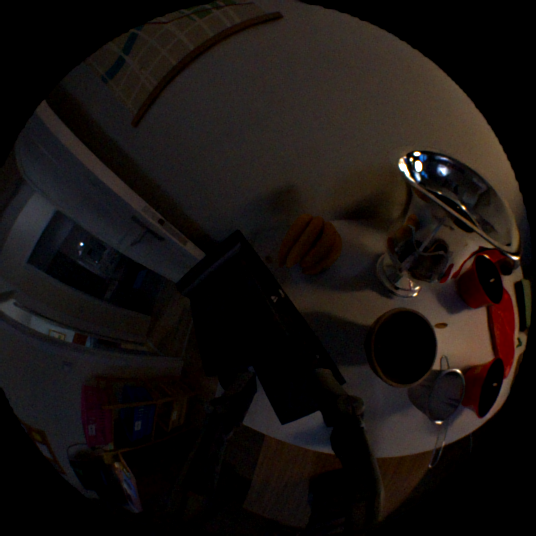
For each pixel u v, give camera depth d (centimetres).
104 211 29.9
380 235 27.8
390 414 11.8
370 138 15.0
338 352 22.2
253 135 21.6
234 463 57.0
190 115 17.3
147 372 88.3
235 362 9.7
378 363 16.2
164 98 12.4
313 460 18.2
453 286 13.8
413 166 9.0
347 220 34.3
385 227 27.9
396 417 10.9
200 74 9.1
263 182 32.7
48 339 26.2
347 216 35.2
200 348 11.8
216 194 39.1
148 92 9.8
